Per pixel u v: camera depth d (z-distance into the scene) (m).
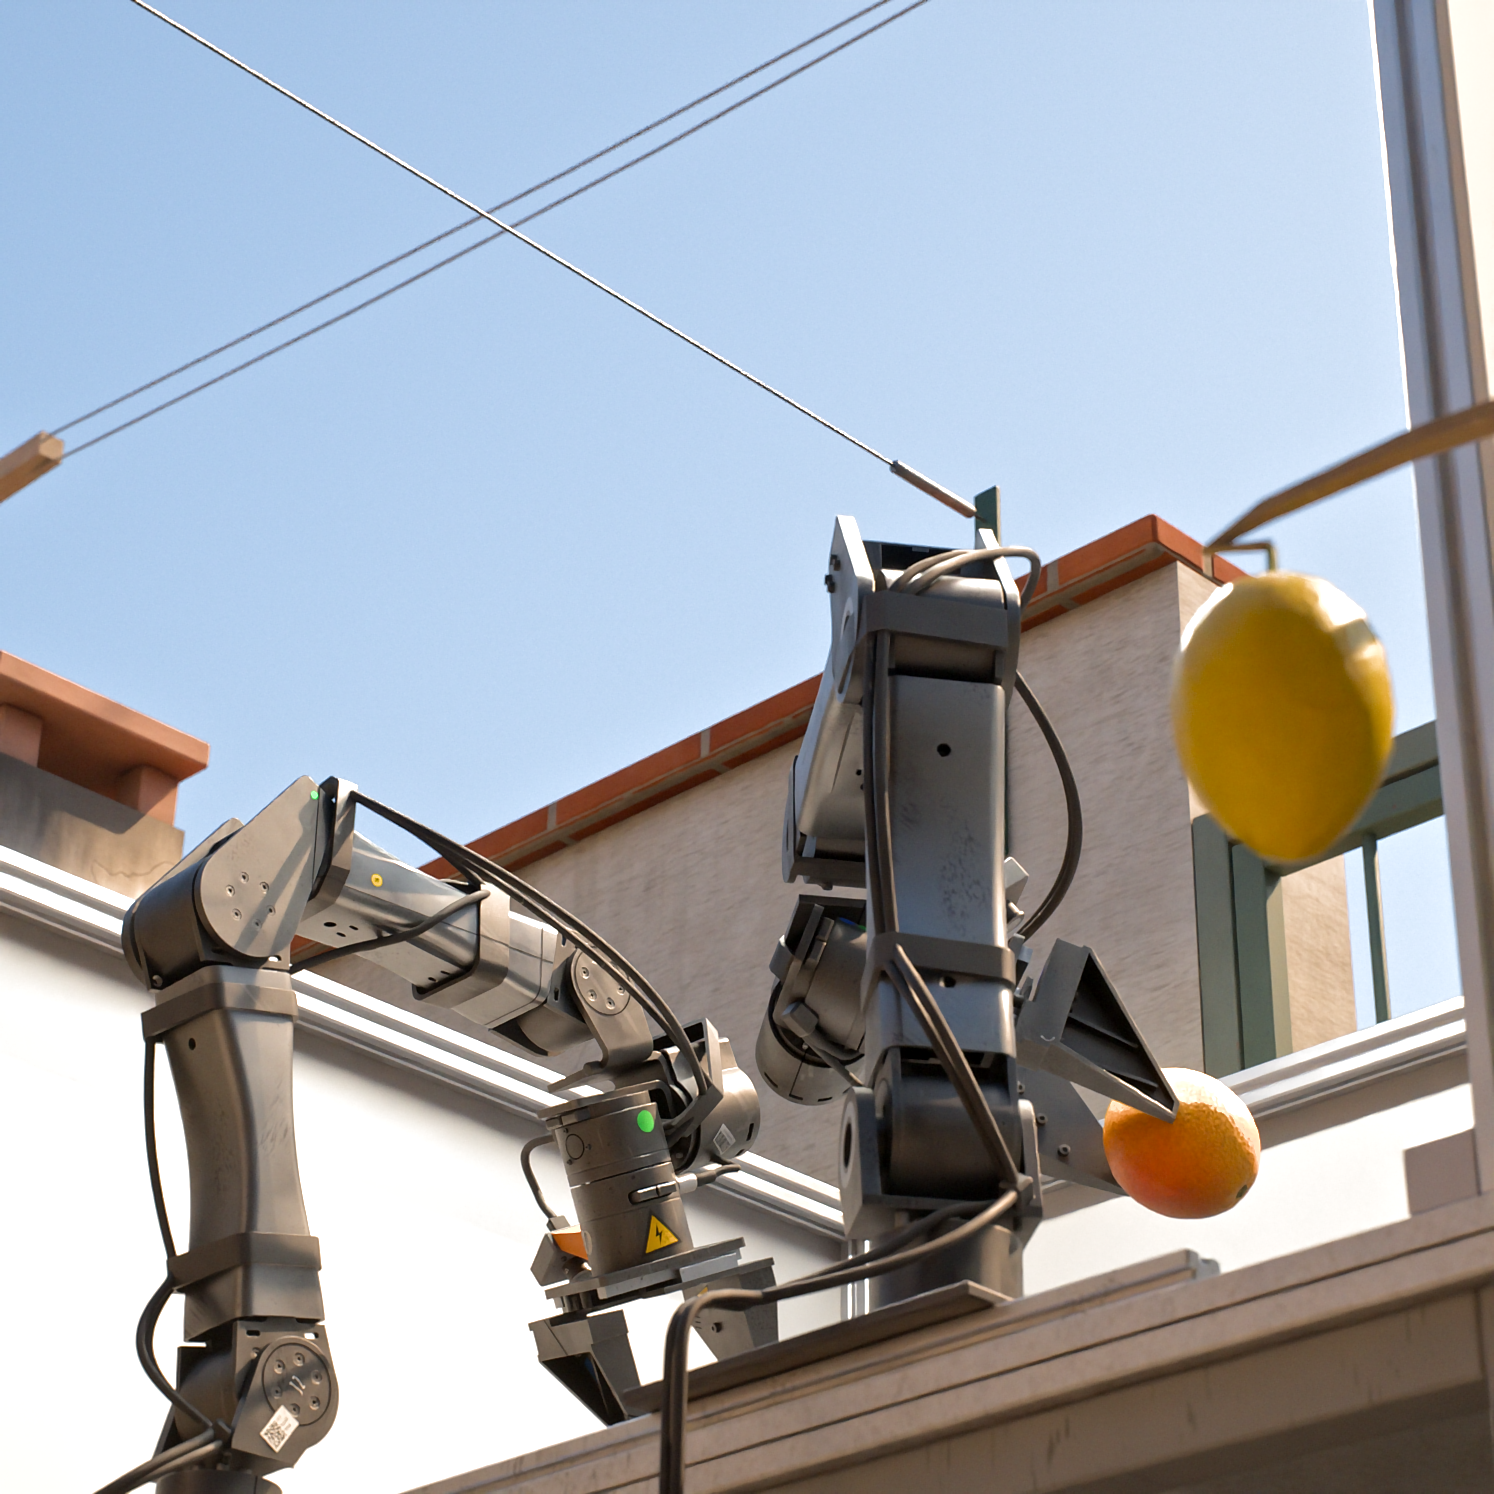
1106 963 3.229
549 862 3.928
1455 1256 1.128
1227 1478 1.313
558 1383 2.450
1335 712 0.844
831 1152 3.405
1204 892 3.172
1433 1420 1.155
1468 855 1.186
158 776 4.549
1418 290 1.307
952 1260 1.392
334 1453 2.281
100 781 4.587
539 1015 2.003
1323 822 0.846
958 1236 1.373
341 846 1.894
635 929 3.766
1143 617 3.369
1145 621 3.364
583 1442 1.425
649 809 3.829
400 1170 2.410
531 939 1.983
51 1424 2.128
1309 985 3.272
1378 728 0.852
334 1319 2.320
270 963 1.844
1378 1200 2.392
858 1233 1.439
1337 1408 1.152
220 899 1.826
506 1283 2.446
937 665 1.576
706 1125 2.027
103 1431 2.154
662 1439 1.284
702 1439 1.354
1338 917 3.354
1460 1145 1.145
